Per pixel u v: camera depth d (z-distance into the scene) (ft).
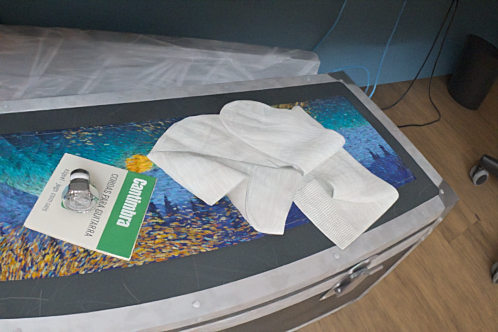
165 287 0.970
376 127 1.723
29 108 1.511
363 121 1.746
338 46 3.591
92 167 1.288
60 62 2.044
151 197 1.241
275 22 3.158
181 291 0.965
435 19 3.932
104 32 2.066
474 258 2.143
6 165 1.244
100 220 1.112
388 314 1.828
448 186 1.392
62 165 1.272
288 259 1.086
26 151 1.318
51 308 0.851
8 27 1.989
